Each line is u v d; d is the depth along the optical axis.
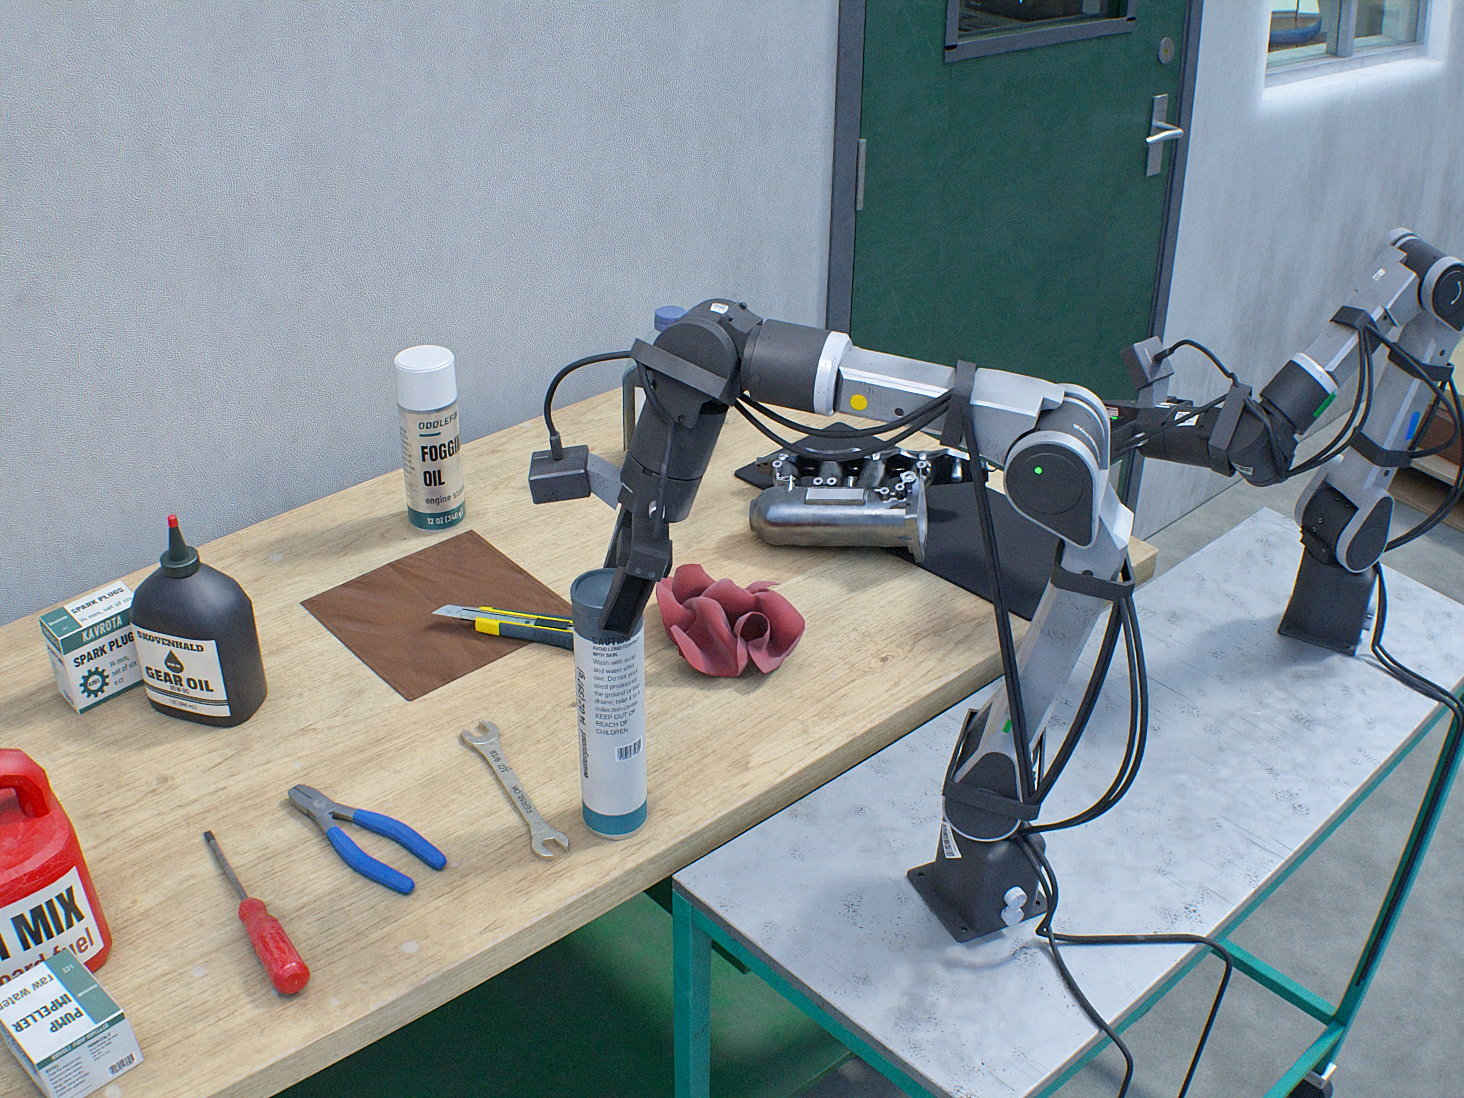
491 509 1.710
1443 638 1.530
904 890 1.224
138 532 1.651
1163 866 1.243
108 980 1.085
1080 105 2.537
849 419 1.910
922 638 1.508
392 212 1.715
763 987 2.024
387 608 1.537
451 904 1.183
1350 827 2.529
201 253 1.566
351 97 1.611
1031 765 1.091
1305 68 3.162
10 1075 0.988
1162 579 1.628
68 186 1.421
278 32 1.513
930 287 2.456
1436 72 3.599
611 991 2.013
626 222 1.965
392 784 1.306
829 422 1.902
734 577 1.598
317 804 1.260
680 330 1.018
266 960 1.086
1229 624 1.554
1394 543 1.485
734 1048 1.930
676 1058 1.362
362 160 1.657
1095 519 0.976
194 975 1.099
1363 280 1.361
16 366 1.462
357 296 1.731
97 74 1.390
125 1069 1.006
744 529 1.680
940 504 1.725
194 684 1.338
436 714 1.392
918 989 1.130
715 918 1.208
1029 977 1.138
